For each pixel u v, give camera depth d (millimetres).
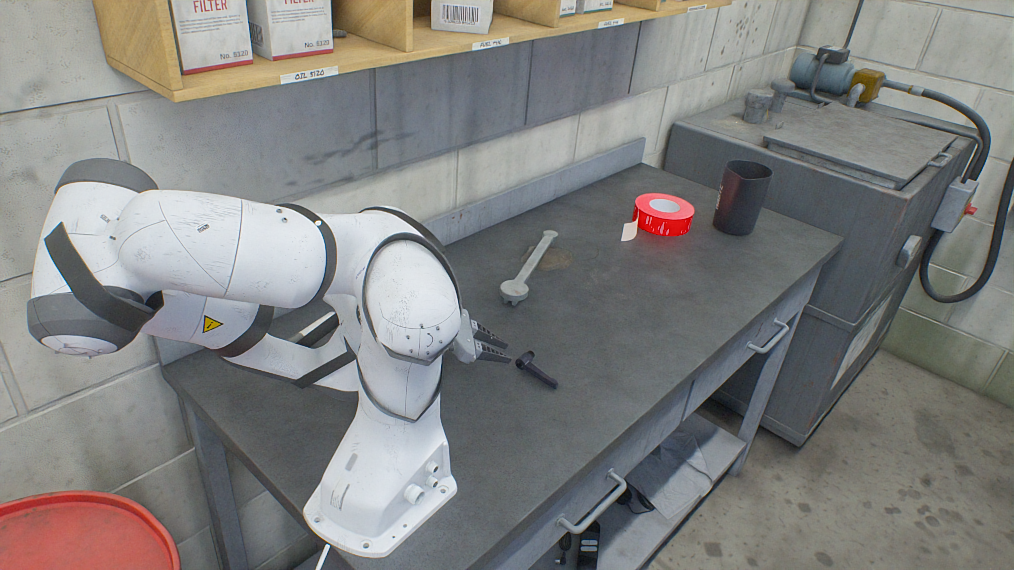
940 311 2697
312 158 1217
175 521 1335
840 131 2084
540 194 1771
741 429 2140
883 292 2158
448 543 894
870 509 2154
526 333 1304
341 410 1089
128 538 929
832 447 2379
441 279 745
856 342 2193
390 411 863
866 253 1890
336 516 885
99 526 942
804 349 2123
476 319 1330
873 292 2003
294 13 920
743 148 2027
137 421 1175
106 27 860
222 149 1081
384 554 868
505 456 1032
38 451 1064
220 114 1055
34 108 870
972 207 2301
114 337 687
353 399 1040
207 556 1442
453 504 948
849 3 2535
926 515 2151
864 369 2780
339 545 873
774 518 2095
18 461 1047
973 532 2107
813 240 1739
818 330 2068
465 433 1066
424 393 864
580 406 1140
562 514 1082
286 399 1101
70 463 1114
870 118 2228
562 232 1671
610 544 1783
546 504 978
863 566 1971
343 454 898
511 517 937
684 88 2157
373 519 866
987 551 2050
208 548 1435
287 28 922
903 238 1996
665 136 2199
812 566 1958
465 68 1405
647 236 1688
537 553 1077
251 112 1092
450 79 1386
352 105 1233
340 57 971
